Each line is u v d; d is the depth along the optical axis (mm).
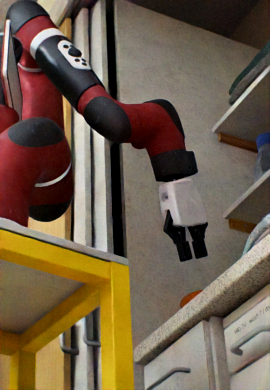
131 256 1977
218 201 2227
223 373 1568
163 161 1775
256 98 2257
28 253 1352
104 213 2025
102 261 1440
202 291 1618
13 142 1596
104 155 2121
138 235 2024
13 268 1456
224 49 2625
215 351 1588
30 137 1612
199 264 2068
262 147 2289
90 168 2154
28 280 1495
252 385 1485
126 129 1711
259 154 2287
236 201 2160
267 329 1449
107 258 1448
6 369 2239
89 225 2047
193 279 2031
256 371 1484
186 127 2330
